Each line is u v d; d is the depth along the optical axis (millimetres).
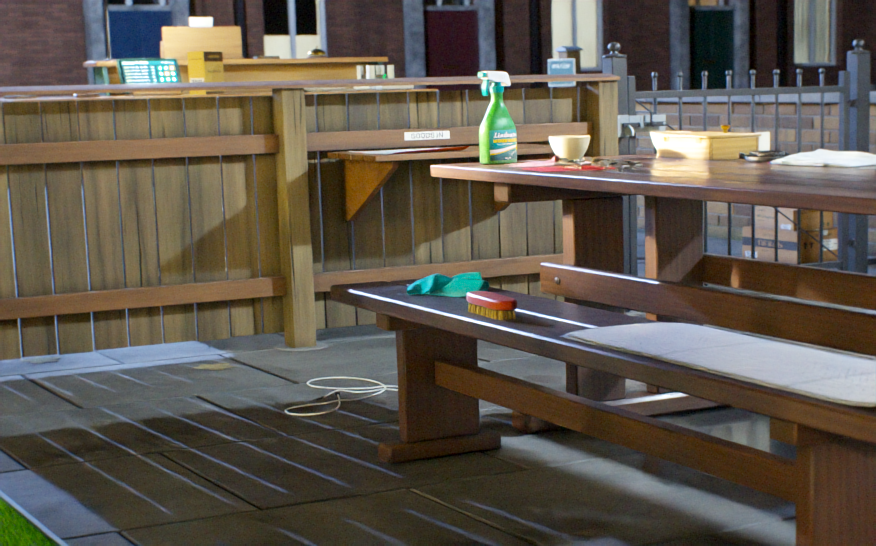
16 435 3978
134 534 3086
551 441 3789
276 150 5065
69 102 4782
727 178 3260
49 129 4766
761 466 2636
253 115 5055
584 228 3864
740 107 7965
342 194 5234
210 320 5083
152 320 4995
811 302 5935
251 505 3279
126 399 4400
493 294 3256
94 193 4855
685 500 3245
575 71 8940
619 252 3921
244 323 5138
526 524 3097
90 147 4791
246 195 5081
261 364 4892
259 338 5387
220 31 7074
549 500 3268
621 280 3651
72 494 3396
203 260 5045
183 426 4040
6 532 3150
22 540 3062
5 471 3615
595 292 3746
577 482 3406
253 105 5050
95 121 4826
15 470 3624
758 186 3021
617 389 3974
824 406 2305
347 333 5449
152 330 4999
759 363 2570
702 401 4083
